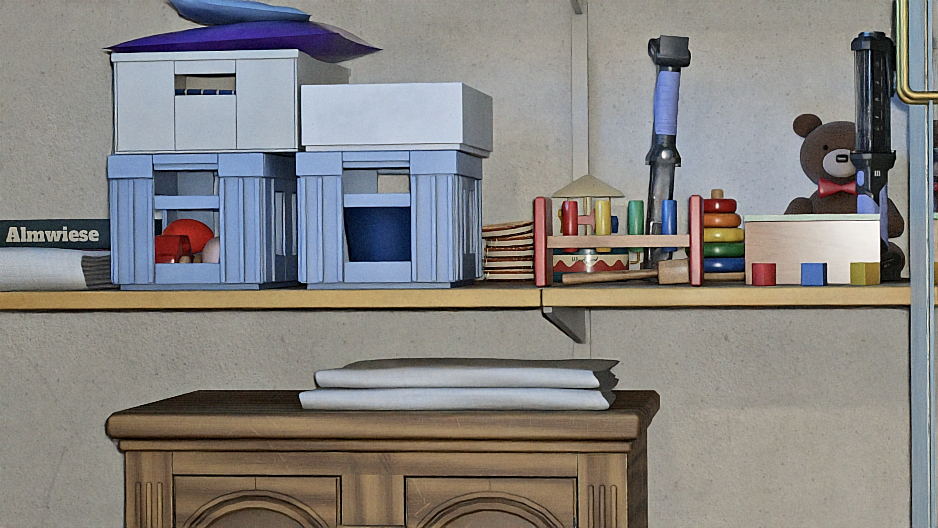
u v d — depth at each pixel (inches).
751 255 118.72
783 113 135.44
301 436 117.31
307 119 116.19
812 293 111.97
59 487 141.92
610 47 136.83
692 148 136.22
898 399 134.70
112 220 117.95
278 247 128.42
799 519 135.59
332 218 116.20
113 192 117.60
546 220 116.23
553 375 117.54
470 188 122.77
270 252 118.29
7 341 142.28
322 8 139.25
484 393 117.82
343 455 117.73
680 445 136.52
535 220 116.08
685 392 136.45
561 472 116.17
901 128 134.50
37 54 141.79
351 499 117.70
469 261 122.01
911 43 104.73
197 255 125.37
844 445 135.17
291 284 124.08
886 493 134.87
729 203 128.04
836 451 135.24
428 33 138.35
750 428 135.93
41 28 141.73
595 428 115.03
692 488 136.45
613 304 113.34
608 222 116.99
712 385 136.22
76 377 141.68
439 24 138.25
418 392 118.61
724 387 136.12
